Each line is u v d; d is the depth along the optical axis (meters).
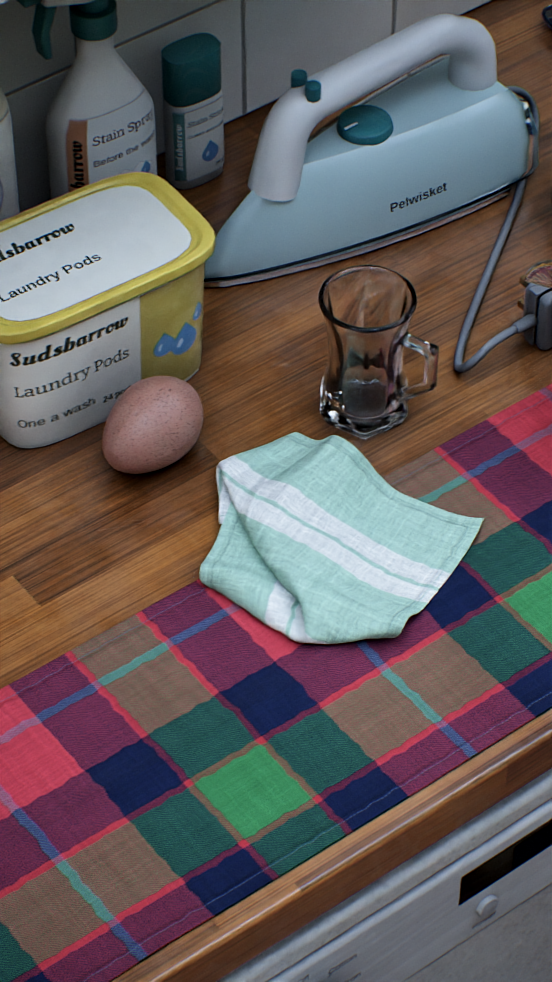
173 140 1.940
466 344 1.855
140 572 1.705
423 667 1.647
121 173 1.875
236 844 1.552
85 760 1.595
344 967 1.627
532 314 1.833
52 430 1.775
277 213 1.875
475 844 1.643
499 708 1.623
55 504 1.747
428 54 1.877
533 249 1.926
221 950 1.510
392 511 1.739
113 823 1.561
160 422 1.729
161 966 1.493
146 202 1.783
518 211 1.957
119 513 1.741
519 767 1.609
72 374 1.747
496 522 1.733
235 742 1.604
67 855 1.545
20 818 1.563
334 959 1.612
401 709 1.623
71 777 1.585
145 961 1.495
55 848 1.547
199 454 1.779
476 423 1.800
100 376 1.766
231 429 1.796
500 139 1.932
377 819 1.566
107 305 1.716
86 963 1.493
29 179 1.927
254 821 1.564
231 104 2.017
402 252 1.924
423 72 1.951
